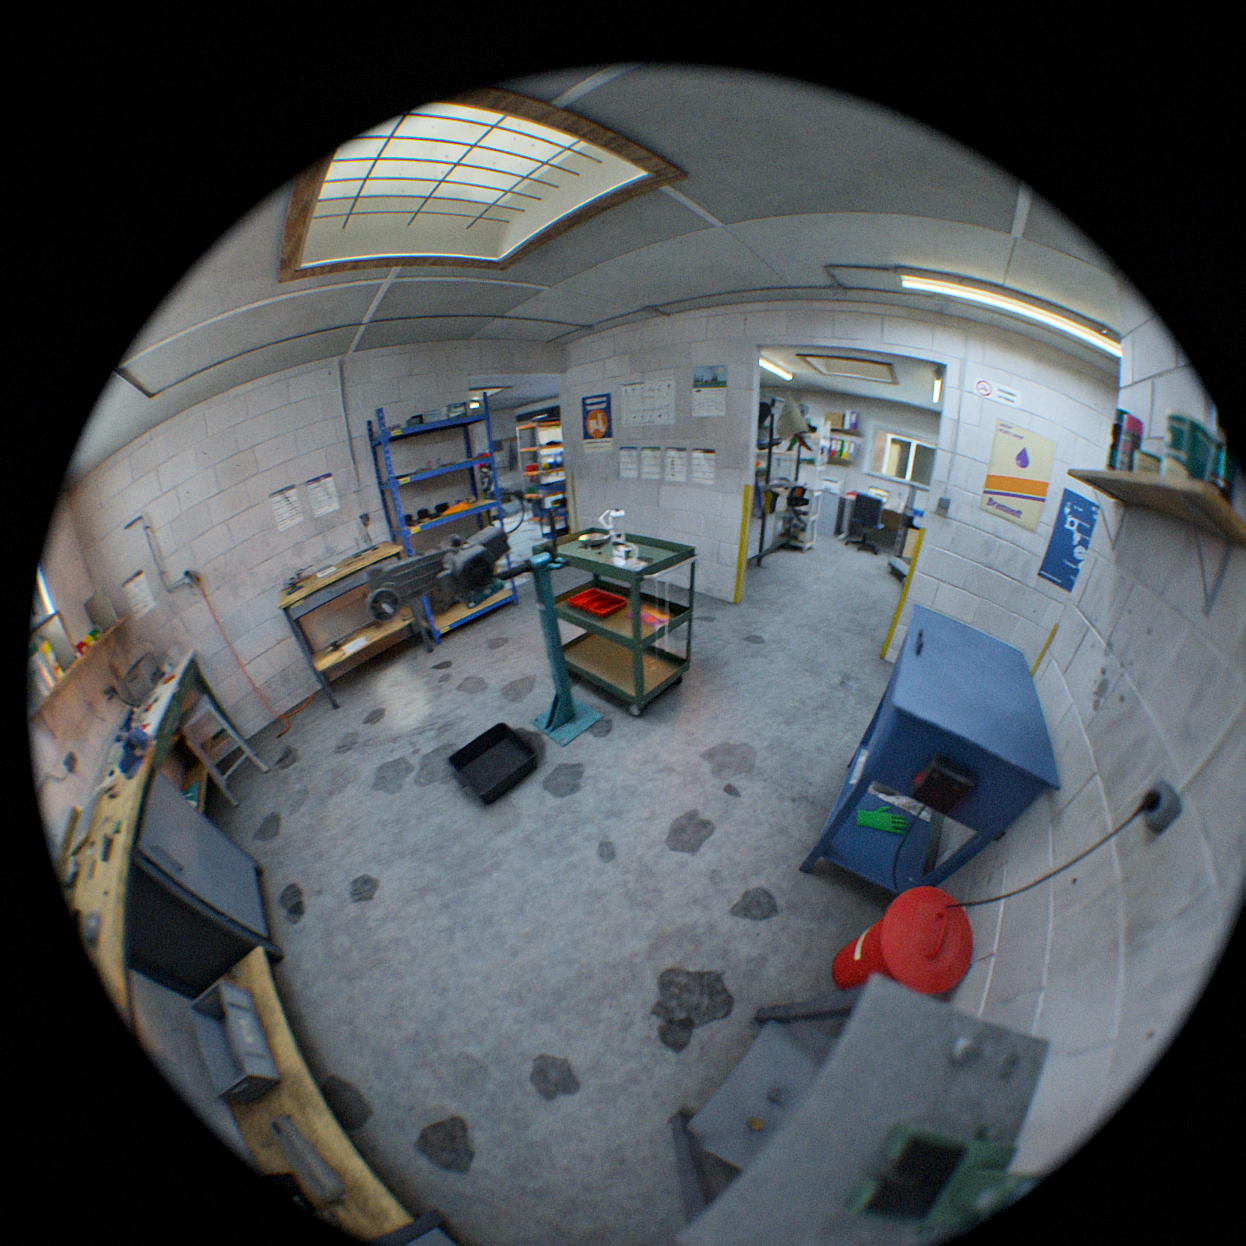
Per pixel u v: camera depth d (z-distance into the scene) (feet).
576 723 6.403
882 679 7.398
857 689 7.125
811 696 6.967
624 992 3.097
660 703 6.859
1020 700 2.327
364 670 7.921
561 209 1.837
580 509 12.061
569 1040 2.617
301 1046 1.593
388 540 7.566
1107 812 1.142
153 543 2.227
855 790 3.043
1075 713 1.958
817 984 3.008
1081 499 3.094
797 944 3.434
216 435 2.604
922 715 2.240
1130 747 1.074
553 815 4.956
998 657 2.892
